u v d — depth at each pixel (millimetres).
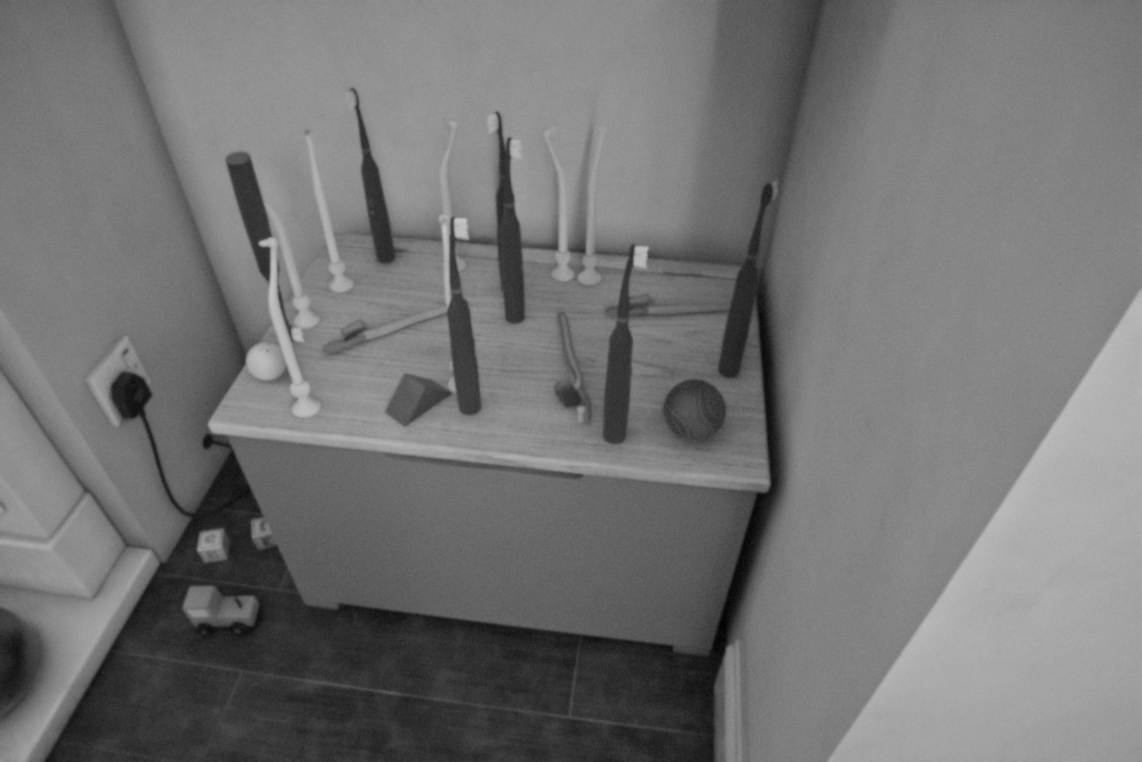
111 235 952
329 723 965
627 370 717
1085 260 271
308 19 897
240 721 964
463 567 957
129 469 1032
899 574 427
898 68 516
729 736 848
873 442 498
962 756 494
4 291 795
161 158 1034
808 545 646
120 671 1008
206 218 1122
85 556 1017
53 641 995
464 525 892
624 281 653
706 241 1042
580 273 1000
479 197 1040
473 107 950
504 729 963
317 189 880
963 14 406
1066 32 296
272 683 1002
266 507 921
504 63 906
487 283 988
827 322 656
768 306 982
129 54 947
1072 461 294
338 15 890
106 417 976
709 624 978
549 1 850
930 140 442
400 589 1017
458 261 1006
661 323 932
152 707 974
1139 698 415
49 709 928
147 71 968
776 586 760
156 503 1100
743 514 811
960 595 366
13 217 797
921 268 439
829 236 678
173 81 974
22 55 784
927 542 392
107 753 930
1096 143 270
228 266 1182
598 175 994
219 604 1047
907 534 421
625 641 1054
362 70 934
